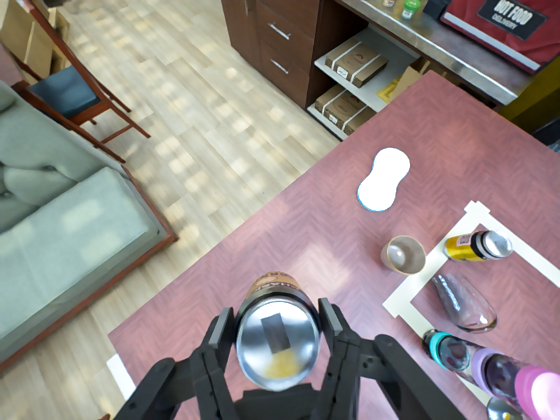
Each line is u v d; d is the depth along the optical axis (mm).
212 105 1811
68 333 1253
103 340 1240
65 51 1030
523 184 562
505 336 446
